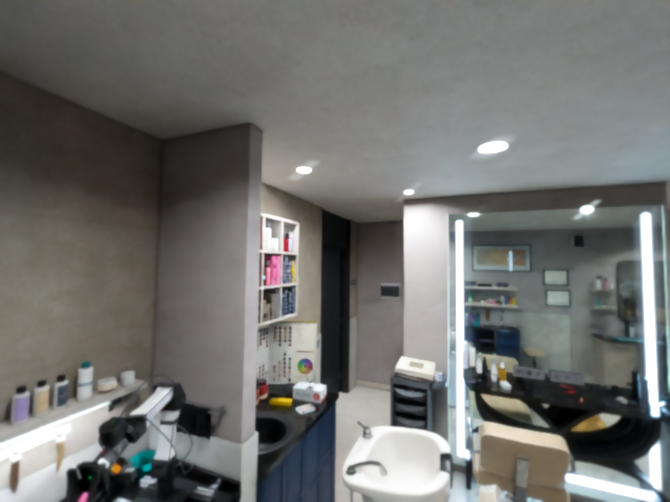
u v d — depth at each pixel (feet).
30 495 3.761
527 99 3.986
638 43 2.964
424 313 9.804
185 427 4.659
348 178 7.791
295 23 2.777
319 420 6.793
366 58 3.236
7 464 3.595
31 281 3.806
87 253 4.383
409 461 5.496
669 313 7.566
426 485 4.155
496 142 5.336
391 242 15.349
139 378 5.084
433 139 5.298
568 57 3.176
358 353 15.708
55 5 2.618
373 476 5.054
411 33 2.877
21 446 3.679
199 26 2.829
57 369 4.047
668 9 2.570
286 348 8.283
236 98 4.063
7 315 3.602
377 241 15.630
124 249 4.868
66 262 4.147
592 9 2.581
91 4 2.602
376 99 4.038
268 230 7.170
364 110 4.332
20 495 3.675
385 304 15.302
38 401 3.672
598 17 2.663
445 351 9.504
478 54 3.150
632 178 7.439
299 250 10.224
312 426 6.321
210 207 4.981
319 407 6.937
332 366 14.822
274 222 7.729
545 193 8.703
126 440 3.265
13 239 3.655
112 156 4.708
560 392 8.035
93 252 4.455
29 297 3.788
